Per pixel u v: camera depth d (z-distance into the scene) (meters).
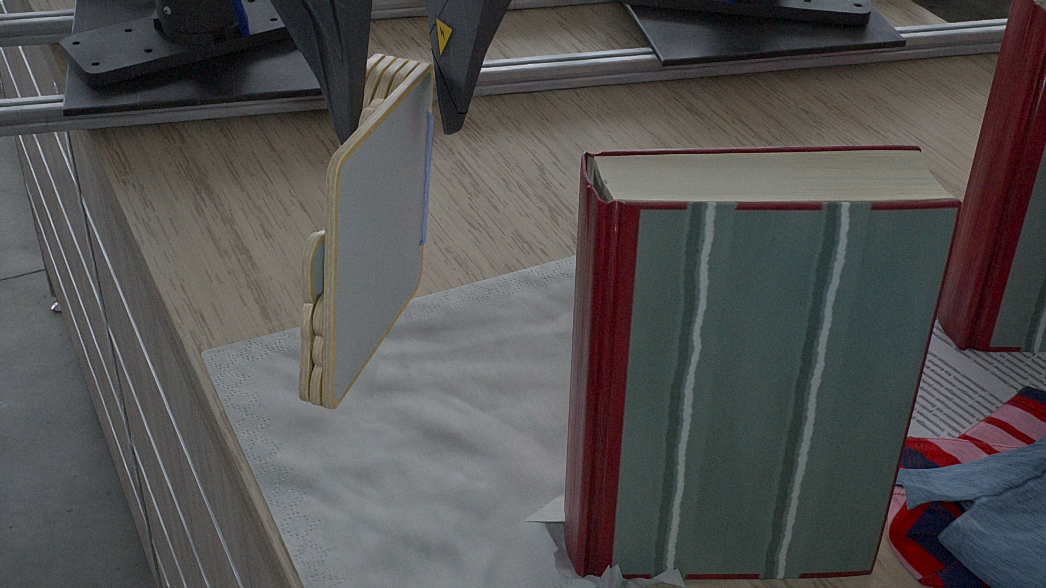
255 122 0.992
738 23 1.077
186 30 1.005
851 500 0.618
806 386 0.577
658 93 1.037
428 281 0.837
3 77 2.050
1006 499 0.652
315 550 0.656
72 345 2.294
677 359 0.567
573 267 0.850
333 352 0.530
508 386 0.757
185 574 1.307
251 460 0.706
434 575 0.645
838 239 0.533
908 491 0.640
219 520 0.951
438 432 0.725
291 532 0.666
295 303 0.816
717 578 0.646
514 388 0.755
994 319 0.775
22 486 2.025
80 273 1.593
